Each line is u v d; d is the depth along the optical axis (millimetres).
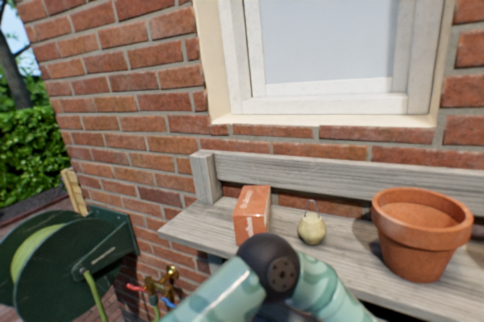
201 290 253
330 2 649
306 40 705
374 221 428
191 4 618
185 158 795
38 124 3904
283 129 612
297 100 690
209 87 701
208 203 725
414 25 560
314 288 270
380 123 541
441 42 487
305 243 531
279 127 615
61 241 861
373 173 522
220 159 698
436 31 512
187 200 854
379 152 527
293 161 598
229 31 715
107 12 750
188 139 764
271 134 631
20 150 3727
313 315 289
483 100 427
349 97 643
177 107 744
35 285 808
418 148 494
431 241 362
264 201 559
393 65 625
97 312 1856
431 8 505
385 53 630
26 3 907
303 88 743
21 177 3750
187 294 1044
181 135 774
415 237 369
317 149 587
